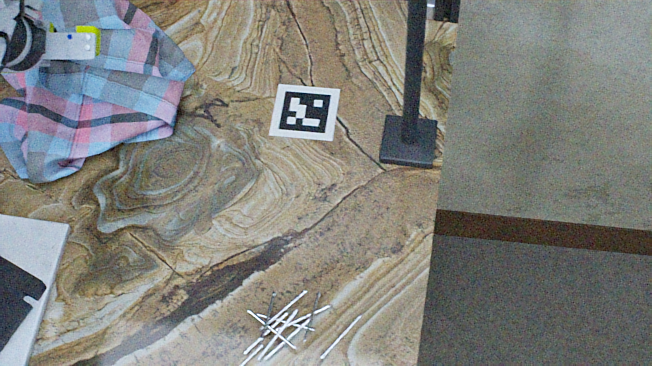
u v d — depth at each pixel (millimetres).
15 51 878
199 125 1078
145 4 1177
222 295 970
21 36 878
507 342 1853
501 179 1762
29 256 988
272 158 1051
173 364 933
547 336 1855
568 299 1893
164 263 991
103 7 1112
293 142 1061
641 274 1914
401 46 1125
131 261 993
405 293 963
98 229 1015
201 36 1145
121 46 1089
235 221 1013
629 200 1761
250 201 1025
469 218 1899
